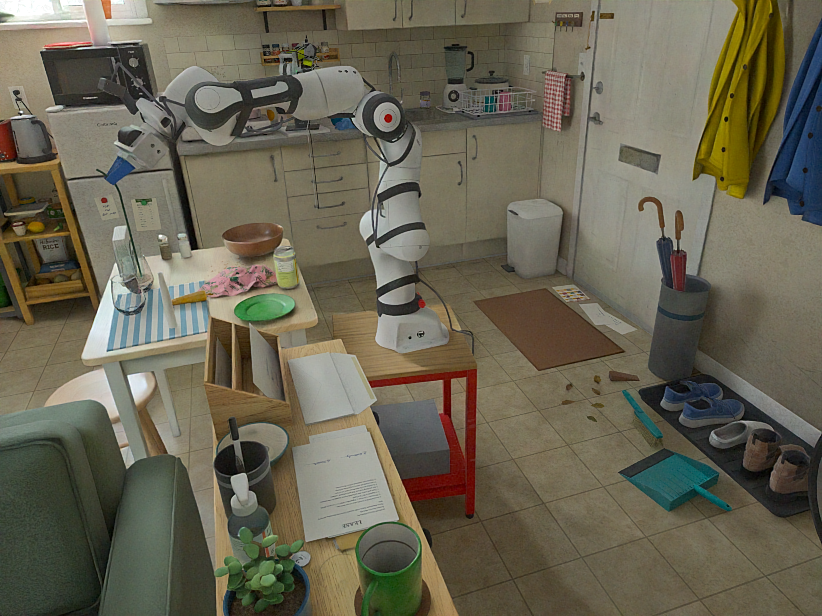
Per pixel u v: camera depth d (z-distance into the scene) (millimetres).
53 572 1102
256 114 3183
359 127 1504
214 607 1391
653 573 1705
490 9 3429
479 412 2411
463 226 3679
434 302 3330
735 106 2021
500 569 1736
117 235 1905
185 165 3037
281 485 961
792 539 1795
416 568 705
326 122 3479
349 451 1023
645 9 2588
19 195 3377
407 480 1868
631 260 2971
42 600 1103
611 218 3074
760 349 2300
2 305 3316
